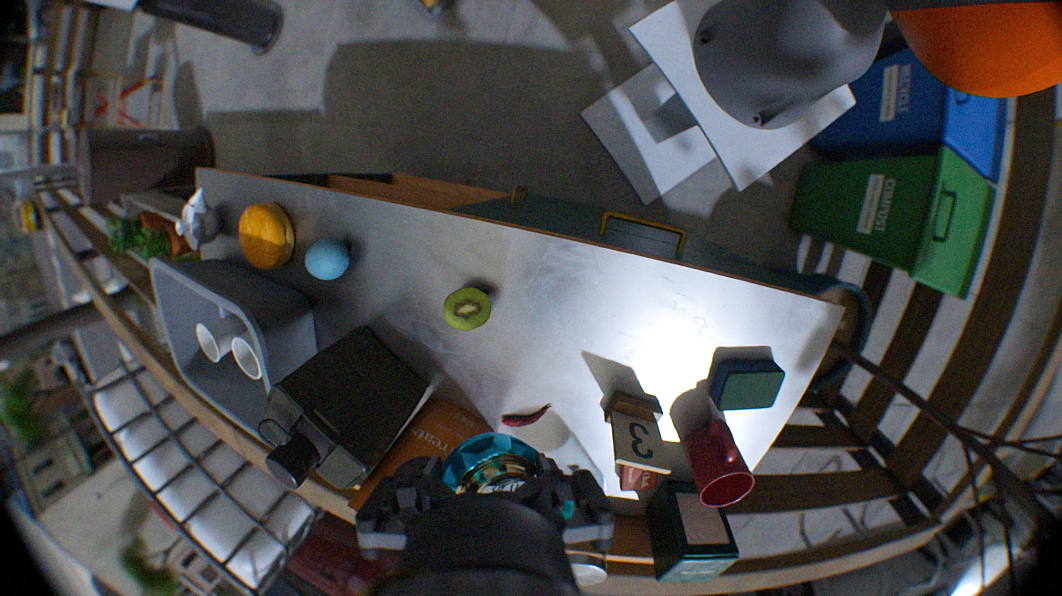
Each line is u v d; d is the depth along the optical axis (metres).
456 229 0.371
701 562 0.290
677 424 0.402
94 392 0.476
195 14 0.684
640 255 0.358
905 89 0.472
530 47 1.053
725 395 0.346
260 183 0.399
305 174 0.718
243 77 1.224
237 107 1.275
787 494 0.584
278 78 1.202
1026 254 0.270
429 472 0.177
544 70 1.071
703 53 0.380
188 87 1.290
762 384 0.335
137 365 0.715
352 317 0.430
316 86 1.192
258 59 1.186
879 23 0.169
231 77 1.232
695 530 0.335
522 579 0.053
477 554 0.071
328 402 0.288
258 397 0.428
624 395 0.393
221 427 0.487
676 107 0.707
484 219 0.384
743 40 0.299
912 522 0.402
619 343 0.380
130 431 0.541
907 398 0.431
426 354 0.425
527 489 0.149
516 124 1.138
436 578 0.051
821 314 0.332
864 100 0.645
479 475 0.196
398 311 0.413
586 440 0.428
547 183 1.180
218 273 0.385
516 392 0.420
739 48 0.312
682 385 0.384
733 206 1.098
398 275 0.399
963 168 0.359
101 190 0.712
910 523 0.407
